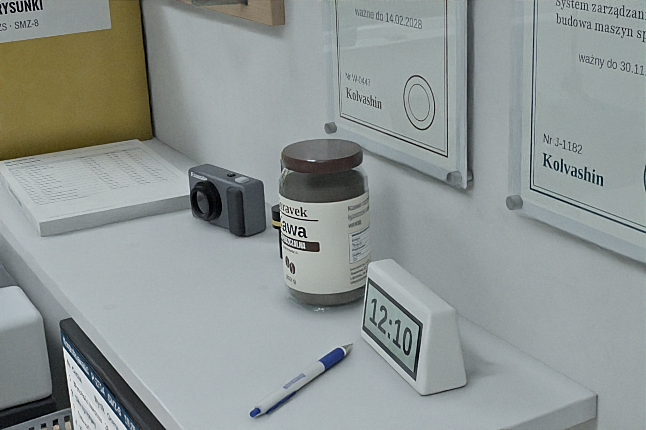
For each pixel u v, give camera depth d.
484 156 0.910
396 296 0.878
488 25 0.869
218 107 1.404
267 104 1.270
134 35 1.575
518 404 0.828
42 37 1.504
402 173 1.033
